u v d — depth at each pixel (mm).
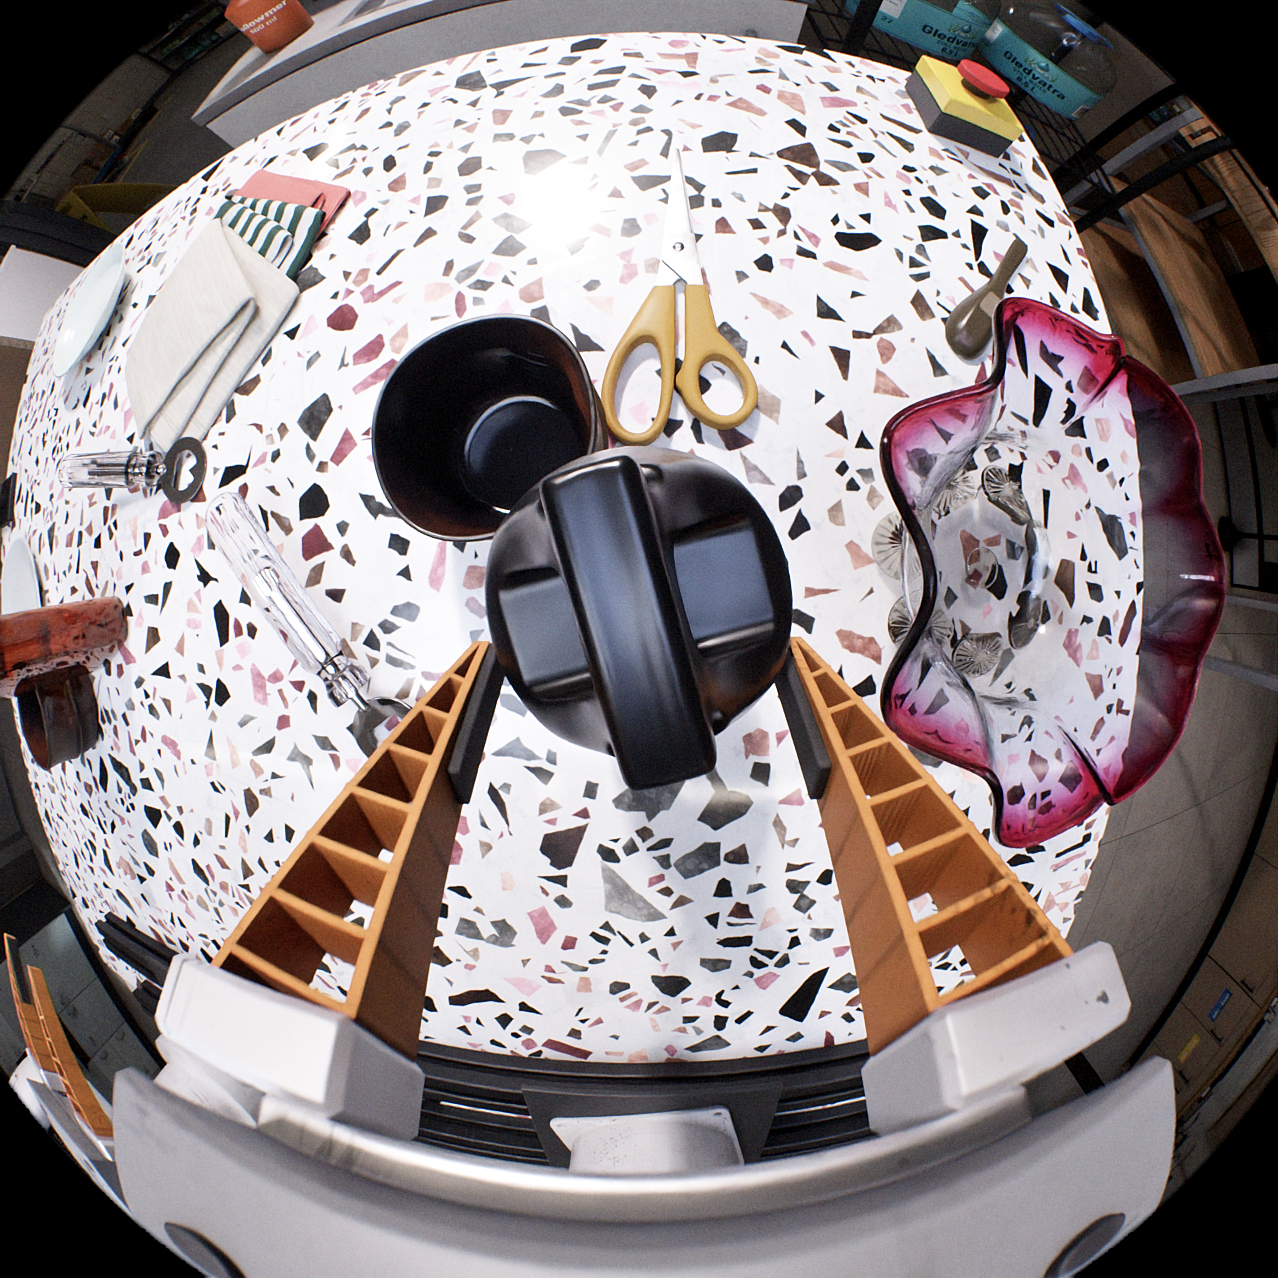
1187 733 993
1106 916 1082
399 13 169
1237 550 861
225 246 207
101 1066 783
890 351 251
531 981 310
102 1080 699
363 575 275
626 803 289
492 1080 291
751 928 299
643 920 300
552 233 246
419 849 60
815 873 293
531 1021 316
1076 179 747
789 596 85
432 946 59
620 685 55
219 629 281
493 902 301
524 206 243
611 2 215
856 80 213
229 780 296
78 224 360
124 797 307
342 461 266
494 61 217
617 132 232
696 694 56
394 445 203
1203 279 377
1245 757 1003
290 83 216
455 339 191
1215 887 1092
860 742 80
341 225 242
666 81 222
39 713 249
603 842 292
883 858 55
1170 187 627
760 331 252
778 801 287
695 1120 271
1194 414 854
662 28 261
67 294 231
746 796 287
